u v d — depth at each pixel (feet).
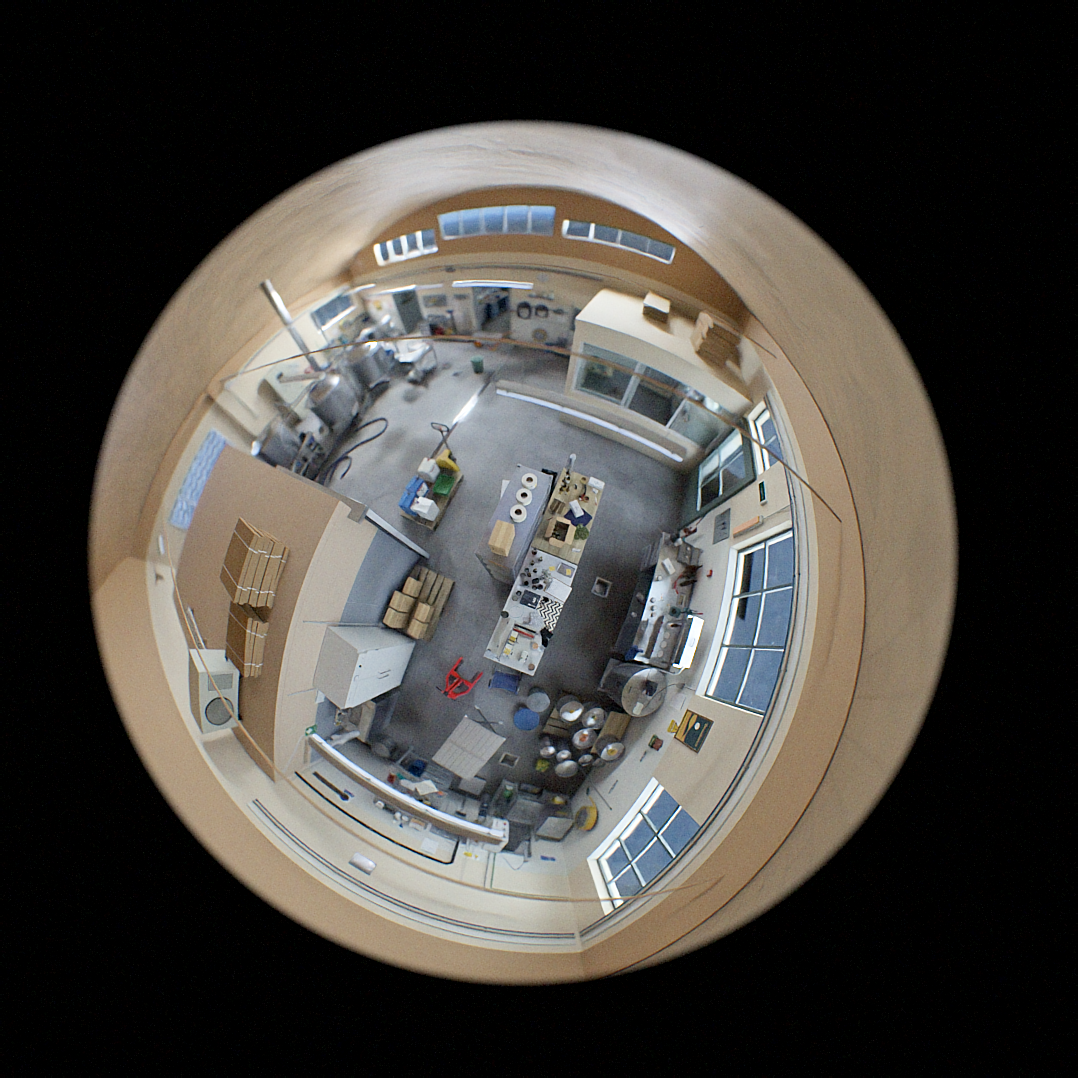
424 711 12.289
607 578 14.339
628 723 10.872
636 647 10.349
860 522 2.147
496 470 15.983
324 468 16.355
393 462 16.248
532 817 9.070
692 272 6.651
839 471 2.906
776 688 3.846
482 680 12.894
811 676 2.769
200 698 2.469
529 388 5.401
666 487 15.911
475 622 13.698
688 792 4.402
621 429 5.273
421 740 11.755
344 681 7.285
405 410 17.590
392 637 11.557
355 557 8.664
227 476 7.494
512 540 8.967
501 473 15.927
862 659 1.390
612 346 9.688
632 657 10.416
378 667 9.309
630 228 5.304
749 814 1.871
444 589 13.652
